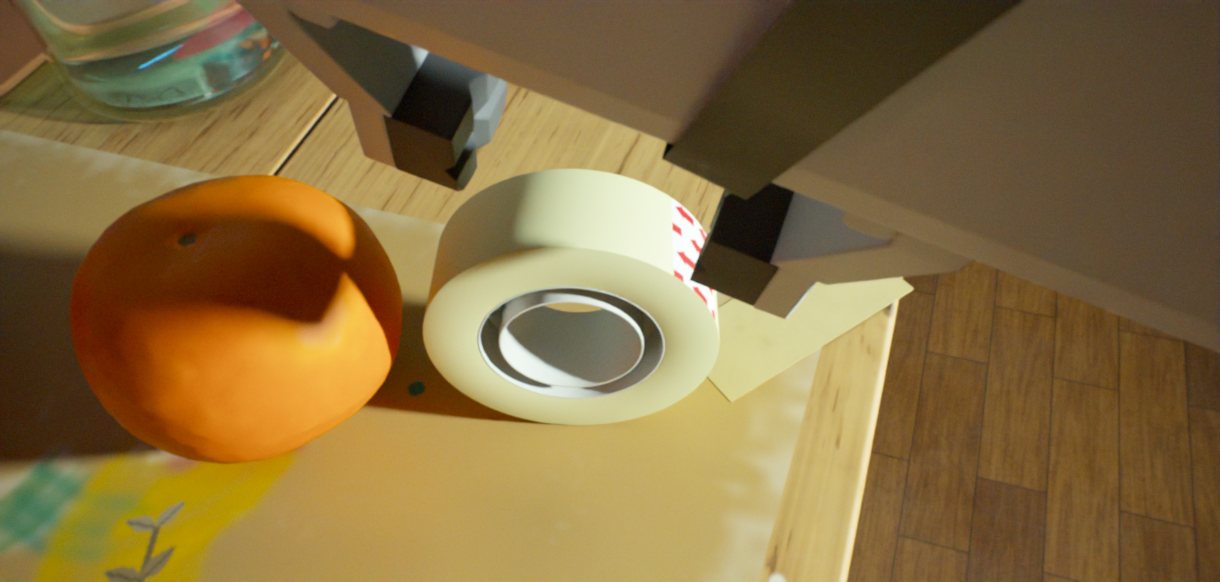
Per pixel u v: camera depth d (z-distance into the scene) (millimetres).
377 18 82
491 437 194
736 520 178
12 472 199
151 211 171
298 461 194
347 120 268
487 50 79
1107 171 65
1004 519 960
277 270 159
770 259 115
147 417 160
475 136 134
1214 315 75
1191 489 965
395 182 249
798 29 55
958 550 943
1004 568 927
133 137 272
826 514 178
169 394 156
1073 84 59
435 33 80
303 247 163
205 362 154
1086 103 60
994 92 62
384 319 174
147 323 155
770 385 197
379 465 192
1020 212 72
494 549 178
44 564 184
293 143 264
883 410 1056
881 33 51
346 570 178
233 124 272
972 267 1180
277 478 192
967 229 77
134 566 182
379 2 79
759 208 118
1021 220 73
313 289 161
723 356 203
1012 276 1165
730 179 83
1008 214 73
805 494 181
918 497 984
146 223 168
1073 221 71
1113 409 1032
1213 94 56
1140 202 67
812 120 65
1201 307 75
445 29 79
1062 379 1063
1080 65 58
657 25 69
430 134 118
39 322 226
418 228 236
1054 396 1049
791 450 187
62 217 250
